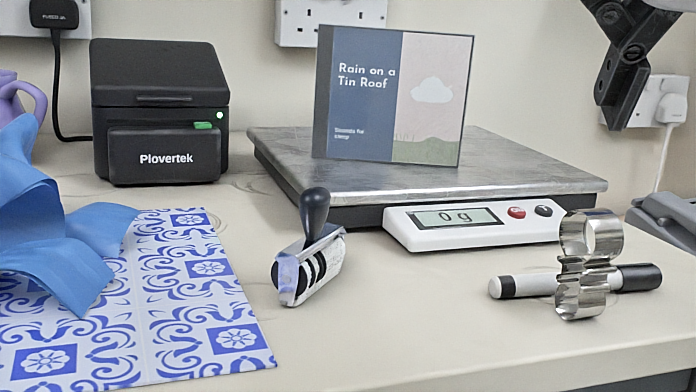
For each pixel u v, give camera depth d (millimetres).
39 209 444
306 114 931
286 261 418
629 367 422
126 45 688
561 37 1038
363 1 874
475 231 541
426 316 431
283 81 904
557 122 1085
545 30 1024
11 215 444
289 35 853
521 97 1046
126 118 629
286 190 627
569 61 1057
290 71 903
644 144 1166
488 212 572
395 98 614
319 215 431
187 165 643
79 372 341
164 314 404
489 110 1033
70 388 327
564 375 404
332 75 608
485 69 1008
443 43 599
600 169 1148
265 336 393
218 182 674
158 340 375
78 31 767
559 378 403
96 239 479
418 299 454
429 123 621
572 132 1102
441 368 373
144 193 625
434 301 453
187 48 709
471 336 410
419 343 398
